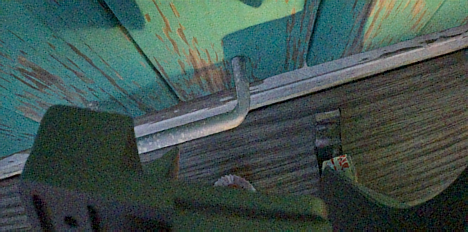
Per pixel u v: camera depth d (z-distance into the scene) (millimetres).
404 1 259
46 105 276
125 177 66
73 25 188
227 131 393
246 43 272
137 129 370
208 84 333
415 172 366
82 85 262
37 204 69
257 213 67
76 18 183
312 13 250
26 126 309
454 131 367
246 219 67
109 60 238
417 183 364
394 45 355
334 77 369
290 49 303
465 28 350
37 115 290
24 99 253
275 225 67
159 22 214
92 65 237
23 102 257
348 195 157
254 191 68
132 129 77
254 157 386
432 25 325
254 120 391
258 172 383
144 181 66
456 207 86
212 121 282
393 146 373
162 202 65
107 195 64
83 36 201
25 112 276
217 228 65
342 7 249
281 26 259
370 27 294
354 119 381
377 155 373
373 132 377
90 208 68
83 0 171
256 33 260
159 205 64
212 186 68
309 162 380
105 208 65
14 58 197
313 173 378
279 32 268
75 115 74
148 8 197
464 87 372
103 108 318
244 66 288
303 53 319
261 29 256
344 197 161
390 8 267
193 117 377
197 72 301
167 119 368
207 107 366
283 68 343
